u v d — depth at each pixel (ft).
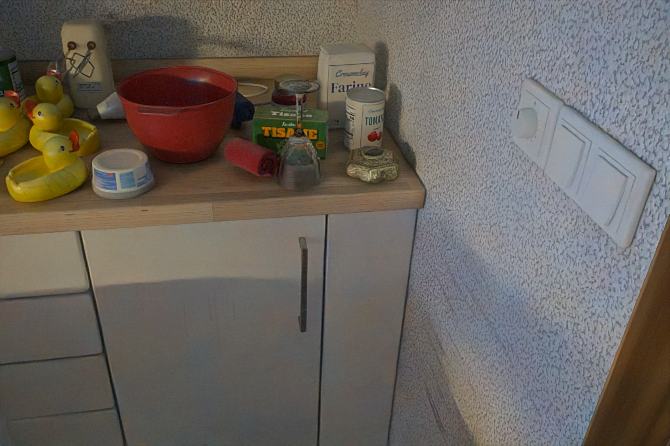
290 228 3.676
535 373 2.467
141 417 4.266
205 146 3.648
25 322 3.671
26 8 4.507
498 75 2.612
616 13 1.830
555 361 2.309
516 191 2.523
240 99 4.159
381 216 3.756
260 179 3.617
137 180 3.370
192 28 4.803
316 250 3.798
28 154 3.764
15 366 3.833
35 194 3.244
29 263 3.468
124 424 4.271
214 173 3.656
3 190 3.388
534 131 2.244
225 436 4.531
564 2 2.093
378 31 4.416
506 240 2.641
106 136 4.026
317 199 3.490
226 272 3.757
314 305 4.028
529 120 2.228
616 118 1.863
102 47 4.238
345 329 4.194
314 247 3.783
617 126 1.861
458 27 2.996
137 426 4.305
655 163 1.710
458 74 3.035
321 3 4.889
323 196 3.490
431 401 3.793
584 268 2.082
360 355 4.353
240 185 3.546
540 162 2.249
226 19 4.816
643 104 1.742
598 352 2.035
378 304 4.130
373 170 3.590
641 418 2.118
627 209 1.785
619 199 1.799
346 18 4.990
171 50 4.861
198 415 4.362
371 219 3.753
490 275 2.825
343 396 4.545
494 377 2.856
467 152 2.990
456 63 3.050
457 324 3.274
